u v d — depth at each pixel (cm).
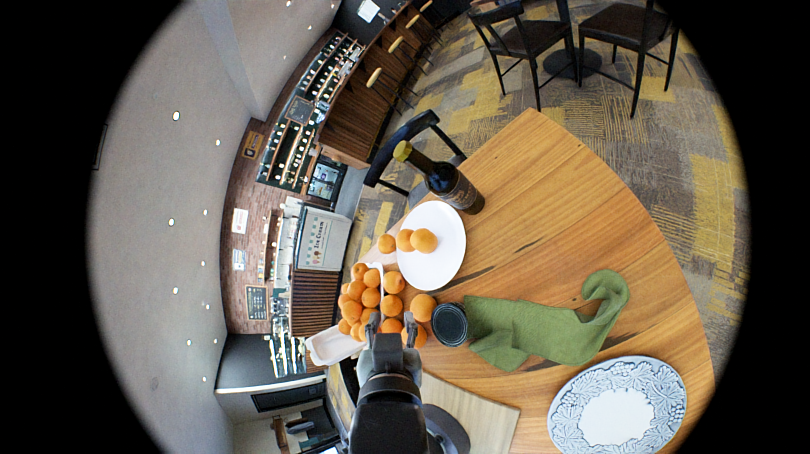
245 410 144.5
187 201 100.0
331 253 241.4
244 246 279.3
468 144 120.6
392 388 7.2
